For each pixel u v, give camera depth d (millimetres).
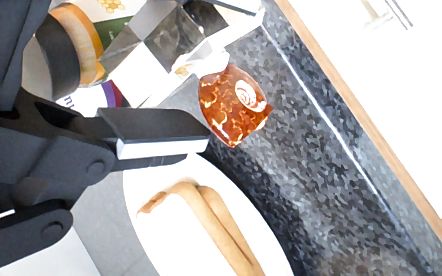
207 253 300
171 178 350
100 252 532
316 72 250
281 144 261
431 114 369
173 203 309
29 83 244
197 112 306
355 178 232
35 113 99
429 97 385
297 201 268
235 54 262
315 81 244
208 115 140
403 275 232
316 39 315
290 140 255
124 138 112
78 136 102
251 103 158
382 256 238
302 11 320
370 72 338
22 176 88
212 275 306
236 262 288
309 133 243
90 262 557
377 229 234
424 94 381
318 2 344
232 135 140
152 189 378
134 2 276
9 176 85
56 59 225
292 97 243
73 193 109
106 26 252
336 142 233
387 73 356
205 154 317
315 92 239
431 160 327
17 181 87
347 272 260
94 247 540
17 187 108
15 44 83
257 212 273
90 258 560
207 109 141
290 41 249
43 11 86
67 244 551
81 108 321
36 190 104
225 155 301
